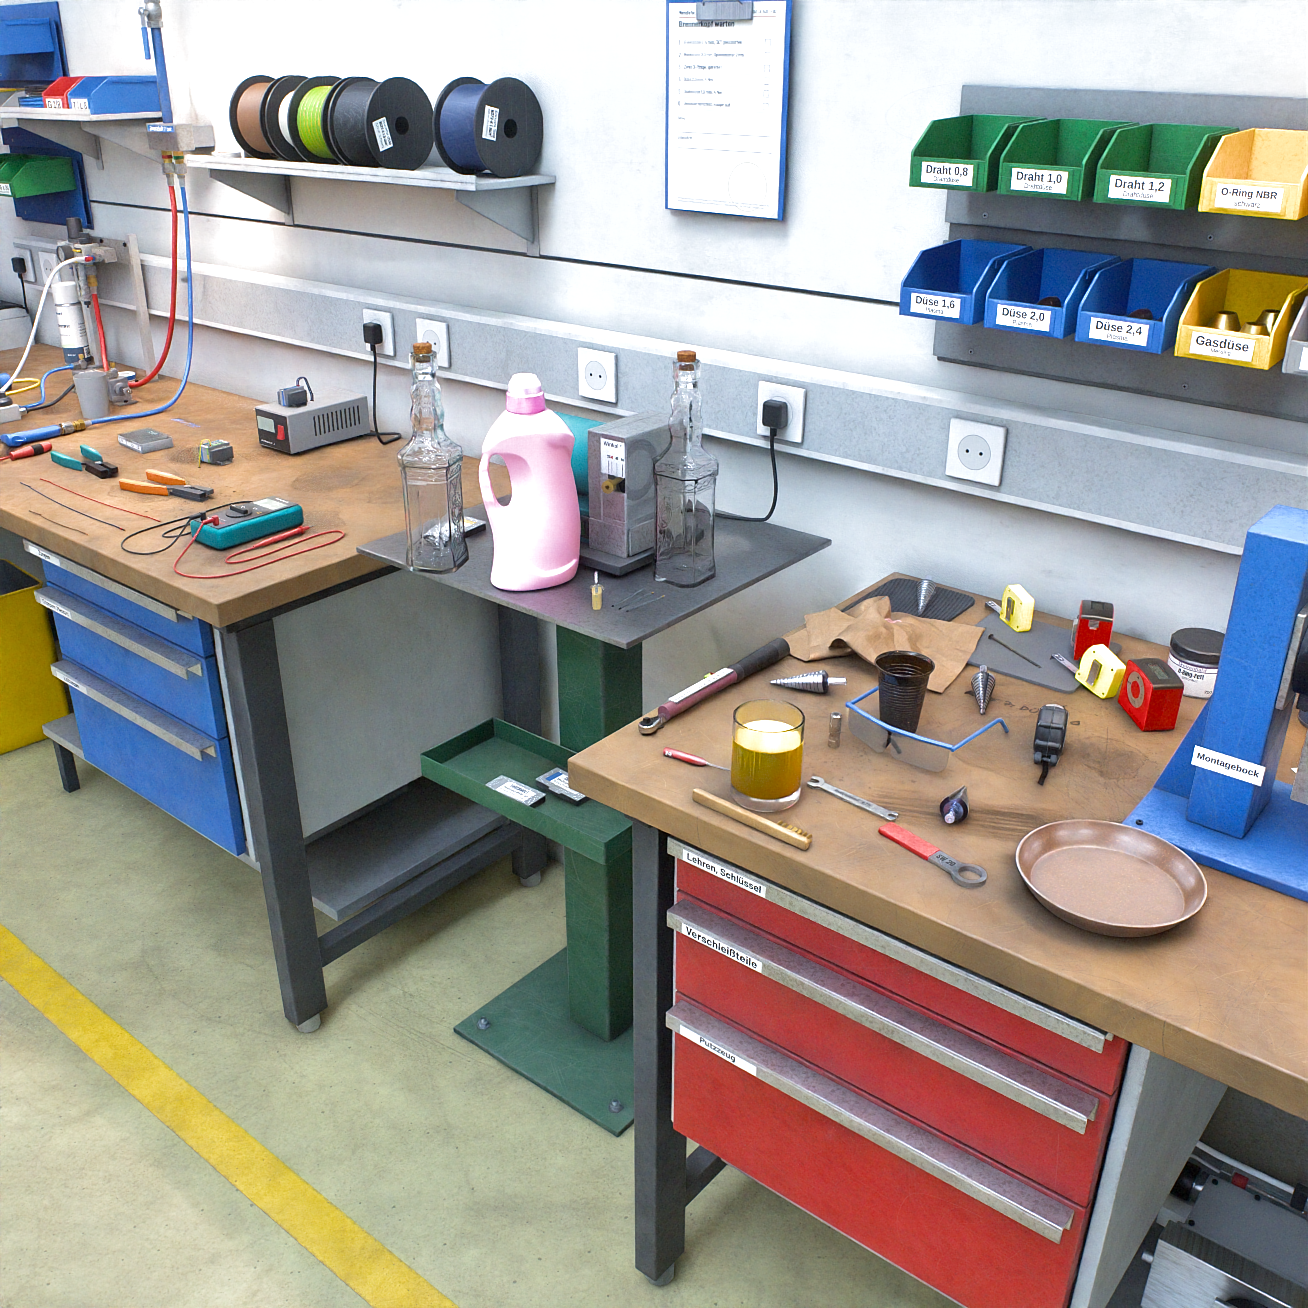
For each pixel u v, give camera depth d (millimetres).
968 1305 1391
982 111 1662
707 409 2062
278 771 2094
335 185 2537
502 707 2584
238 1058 2260
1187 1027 1052
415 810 2666
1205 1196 1620
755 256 1969
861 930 1263
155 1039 2301
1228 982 1103
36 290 3478
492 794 1963
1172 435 1628
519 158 2127
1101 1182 1241
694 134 1937
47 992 2411
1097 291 1517
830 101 1801
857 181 1817
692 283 2062
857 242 1850
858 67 1756
